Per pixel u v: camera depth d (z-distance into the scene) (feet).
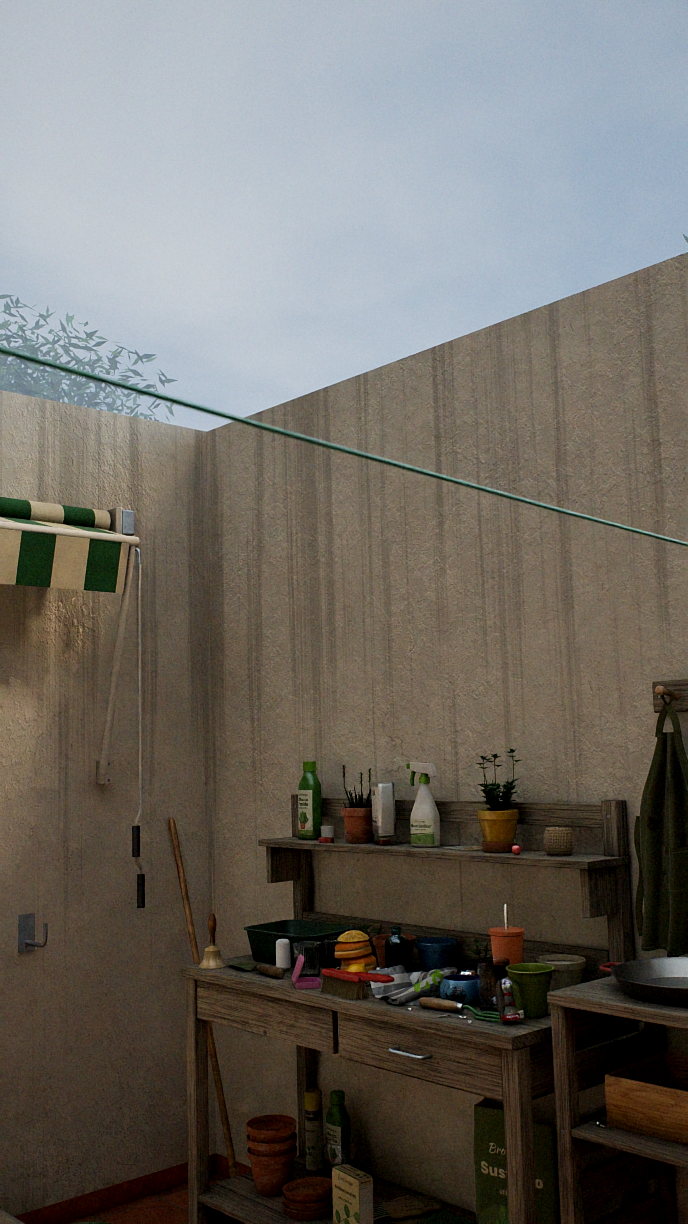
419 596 11.746
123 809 13.325
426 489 11.767
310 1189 10.910
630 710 9.812
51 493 13.137
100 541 12.423
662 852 9.277
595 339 10.320
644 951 9.568
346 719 12.445
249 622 13.821
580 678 10.214
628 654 9.861
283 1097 12.828
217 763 14.122
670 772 9.210
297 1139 12.612
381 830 11.214
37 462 13.060
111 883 13.118
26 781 12.555
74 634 13.141
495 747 10.884
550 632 10.489
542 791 10.446
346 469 12.695
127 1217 12.412
